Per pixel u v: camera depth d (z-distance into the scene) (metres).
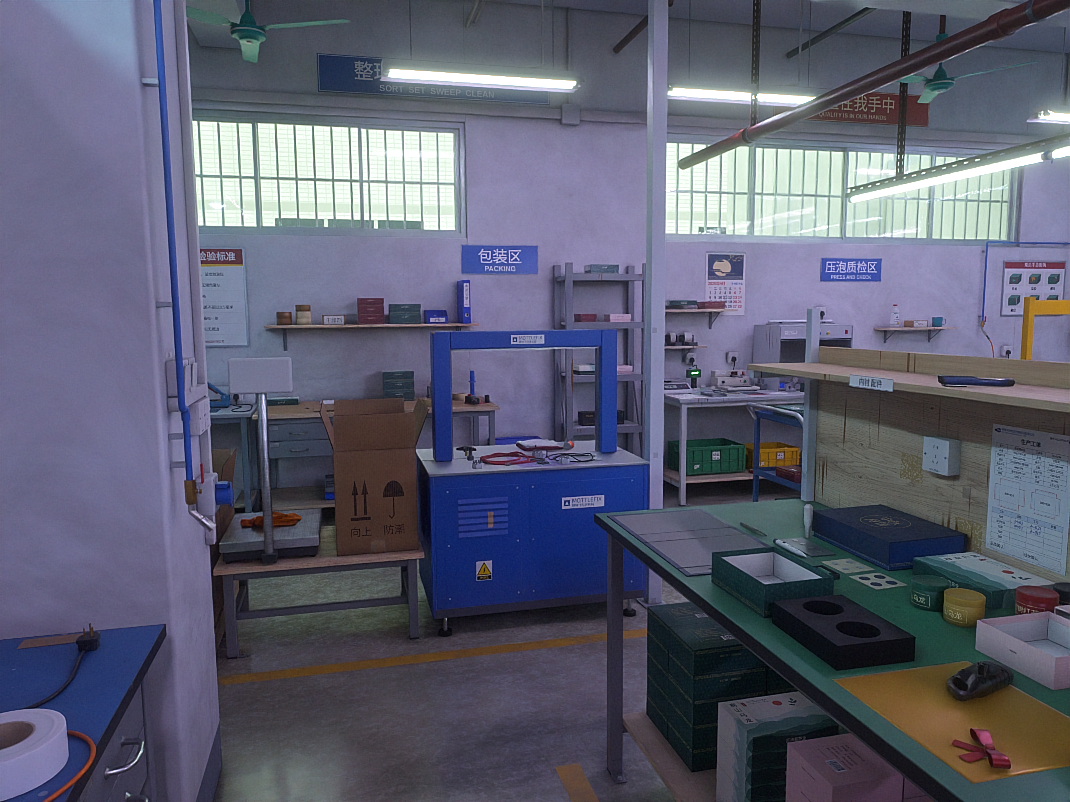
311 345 5.697
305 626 3.598
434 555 3.385
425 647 3.361
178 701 1.903
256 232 5.553
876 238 6.796
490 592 3.465
